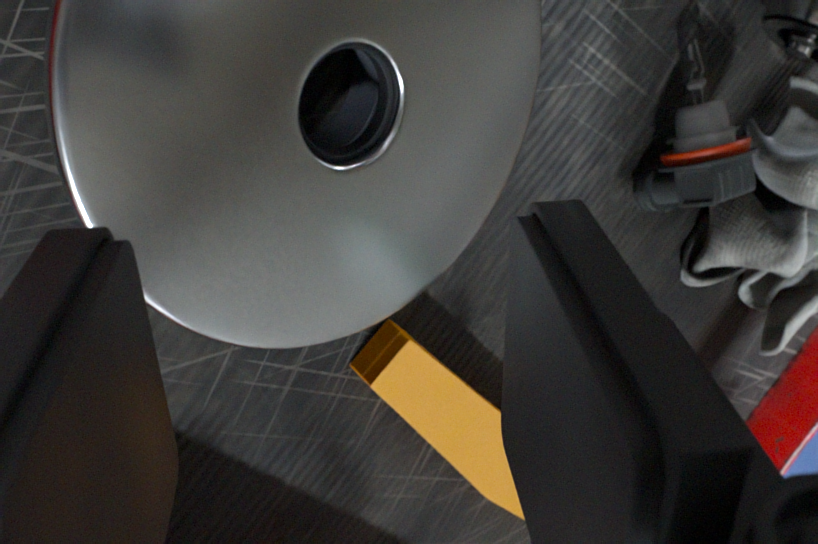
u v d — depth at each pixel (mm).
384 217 176
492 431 265
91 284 66
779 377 445
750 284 354
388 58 158
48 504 51
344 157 165
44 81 127
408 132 169
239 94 142
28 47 140
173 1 129
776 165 283
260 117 146
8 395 51
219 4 133
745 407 433
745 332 387
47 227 156
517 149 197
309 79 177
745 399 428
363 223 173
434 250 193
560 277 67
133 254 76
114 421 67
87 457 59
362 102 179
